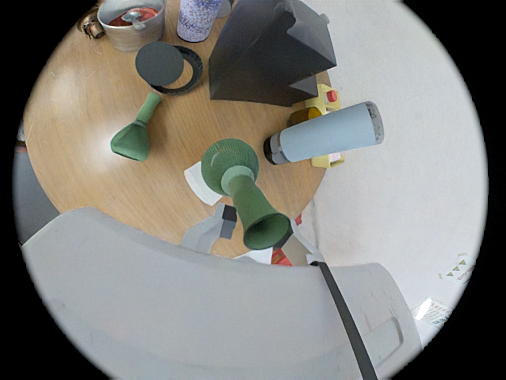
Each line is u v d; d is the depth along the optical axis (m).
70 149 0.119
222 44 0.144
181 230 0.268
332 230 0.962
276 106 0.326
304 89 0.217
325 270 0.051
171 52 0.165
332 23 0.257
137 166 0.202
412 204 0.360
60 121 0.092
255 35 0.084
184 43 0.180
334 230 0.941
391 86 0.258
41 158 0.077
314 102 0.340
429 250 0.293
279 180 0.377
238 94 0.233
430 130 0.206
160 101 0.197
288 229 0.074
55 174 0.104
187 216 0.270
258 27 0.077
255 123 0.307
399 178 0.389
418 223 0.345
